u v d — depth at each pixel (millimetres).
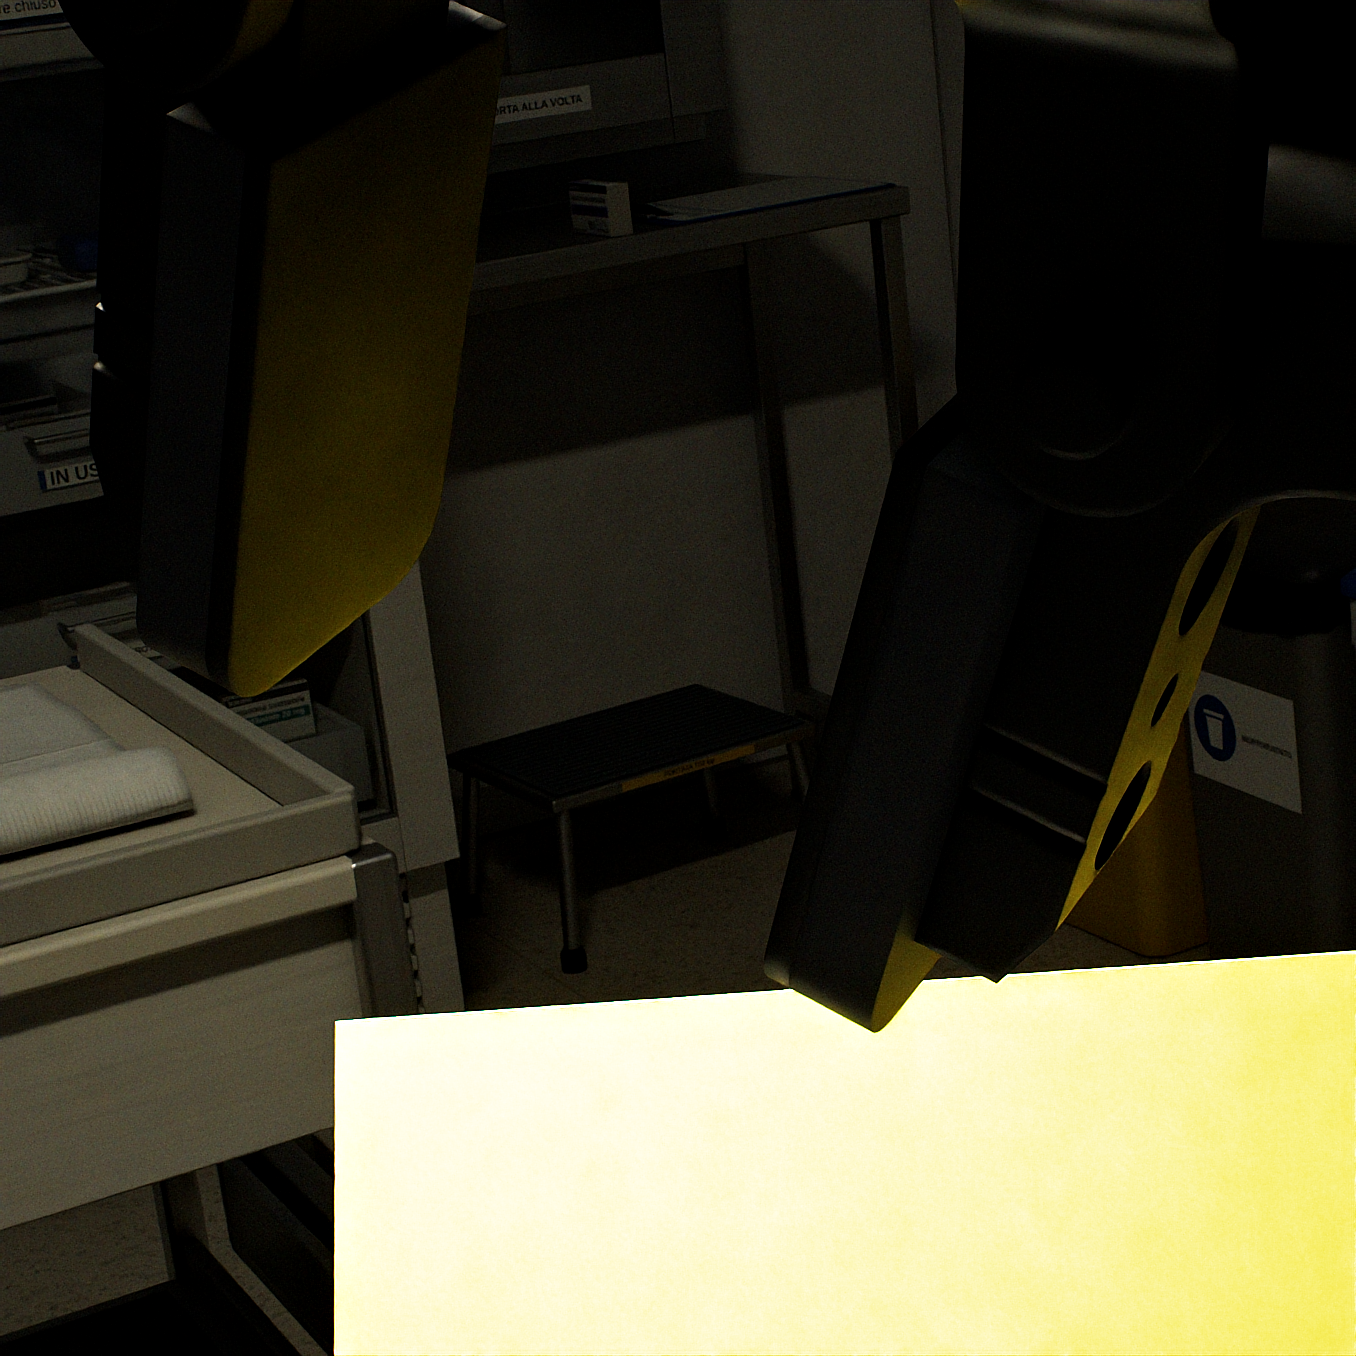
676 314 3929
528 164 3775
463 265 167
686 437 3975
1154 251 119
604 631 3976
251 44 141
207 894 1281
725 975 3517
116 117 152
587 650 3970
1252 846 3192
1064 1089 377
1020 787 144
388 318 162
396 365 165
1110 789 143
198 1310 1764
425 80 153
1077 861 144
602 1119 396
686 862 3926
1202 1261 366
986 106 120
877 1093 385
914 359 4125
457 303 169
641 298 3899
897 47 4008
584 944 3670
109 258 158
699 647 4054
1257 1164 367
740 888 3805
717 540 4032
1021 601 138
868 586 137
